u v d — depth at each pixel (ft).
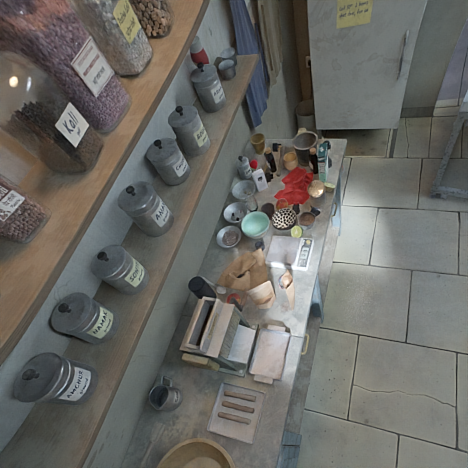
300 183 5.591
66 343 3.154
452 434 5.937
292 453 5.149
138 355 4.203
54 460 2.672
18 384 2.529
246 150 6.409
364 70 7.159
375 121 8.160
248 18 5.521
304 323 4.515
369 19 6.415
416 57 8.358
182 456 3.961
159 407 4.166
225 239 5.479
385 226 8.202
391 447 6.034
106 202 3.375
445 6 7.626
